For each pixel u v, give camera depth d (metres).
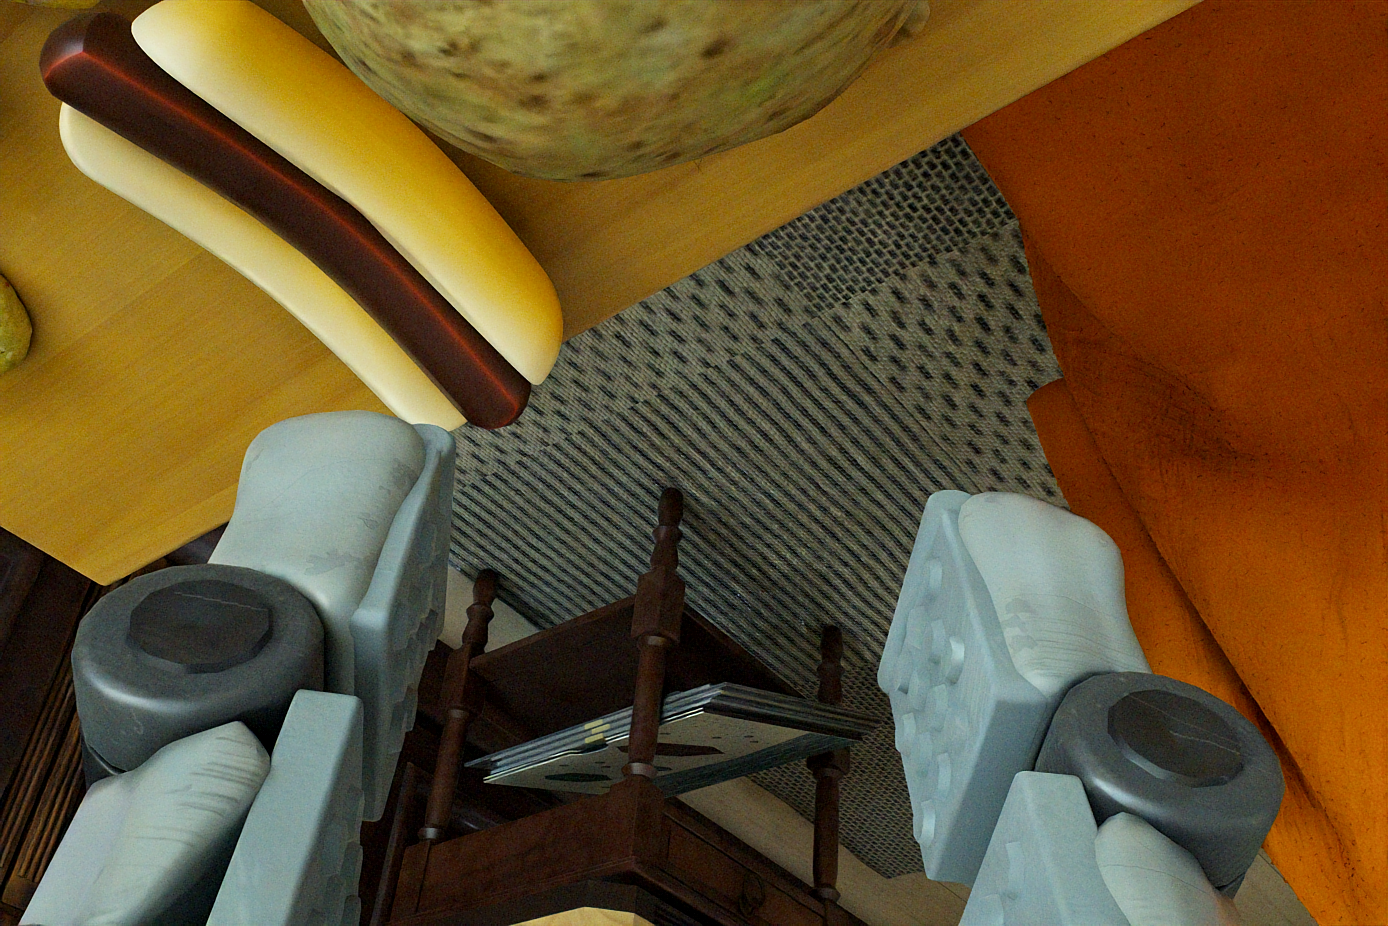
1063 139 0.697
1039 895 0.074
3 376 0.479
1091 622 0.091
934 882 2.450
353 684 0.085
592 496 1.702
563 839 1.451
